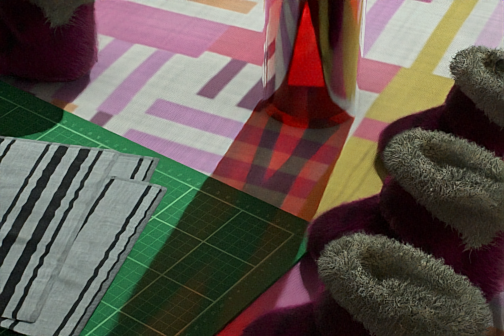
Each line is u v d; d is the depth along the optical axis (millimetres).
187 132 1128
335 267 805
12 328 910
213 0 1323
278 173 1081
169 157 1097
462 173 886
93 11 1168
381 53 1243
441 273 815
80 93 1177
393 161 905
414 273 816
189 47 1246
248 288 959
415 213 909
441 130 1045
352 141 1121
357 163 1095
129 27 1276
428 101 1175
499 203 882
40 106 1153
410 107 1166
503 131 1011
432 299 794
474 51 1025
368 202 959
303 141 1120
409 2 1327
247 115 1151
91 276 963
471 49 1025
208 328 923
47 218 1015
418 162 897
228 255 989
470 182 889
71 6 1137
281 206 1045
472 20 1300
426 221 906
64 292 948
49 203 1031
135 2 1318
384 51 1246
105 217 1021
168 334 917
